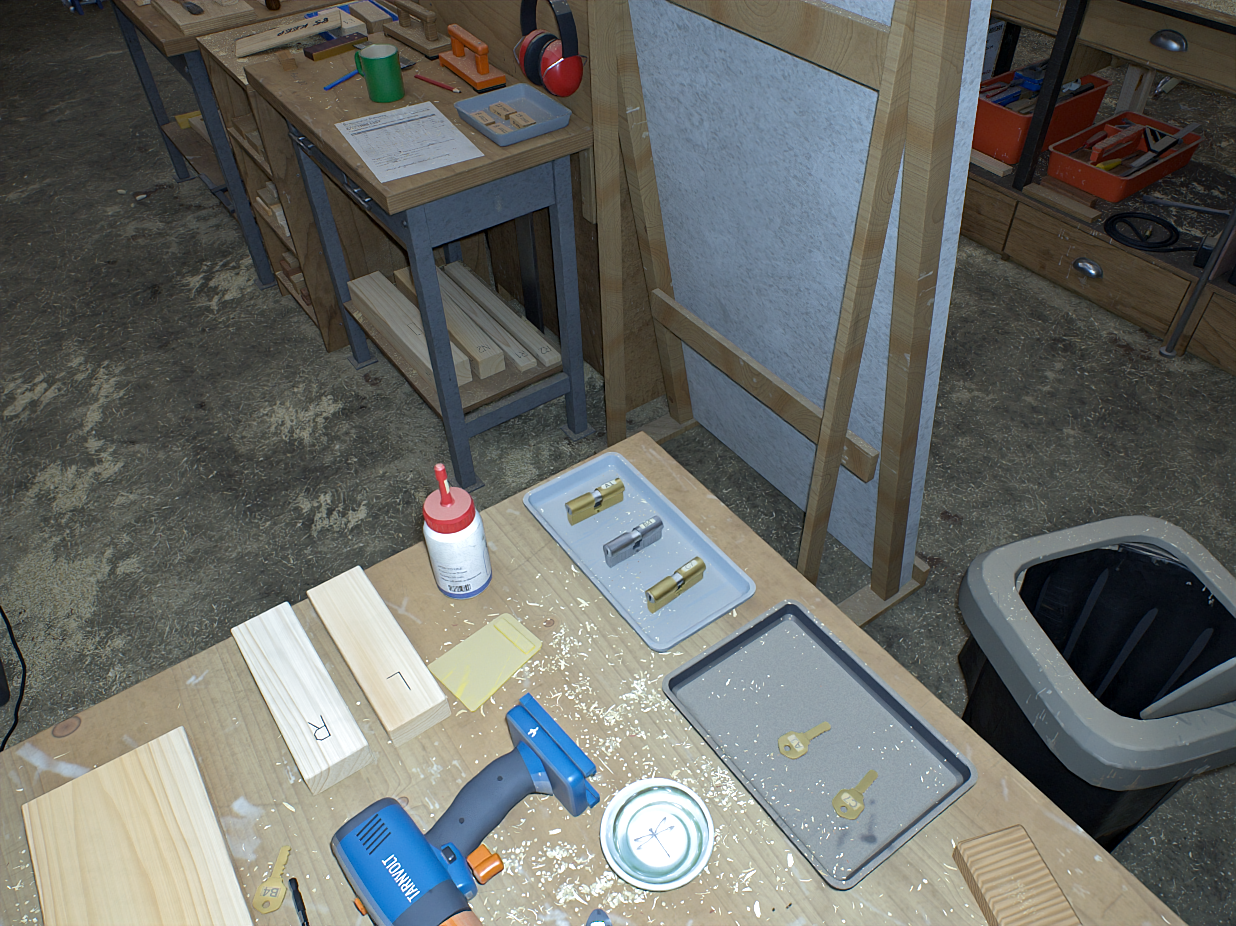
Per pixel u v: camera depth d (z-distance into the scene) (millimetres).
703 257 1937
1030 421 2469
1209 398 2518
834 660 915
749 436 2249
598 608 973
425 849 737
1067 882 762
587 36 1754
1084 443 2403
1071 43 2565
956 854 768
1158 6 2323
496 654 930
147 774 826
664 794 810
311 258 2549
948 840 789
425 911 700
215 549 2212
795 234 1614
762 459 2261
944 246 1345
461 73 2032
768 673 908
